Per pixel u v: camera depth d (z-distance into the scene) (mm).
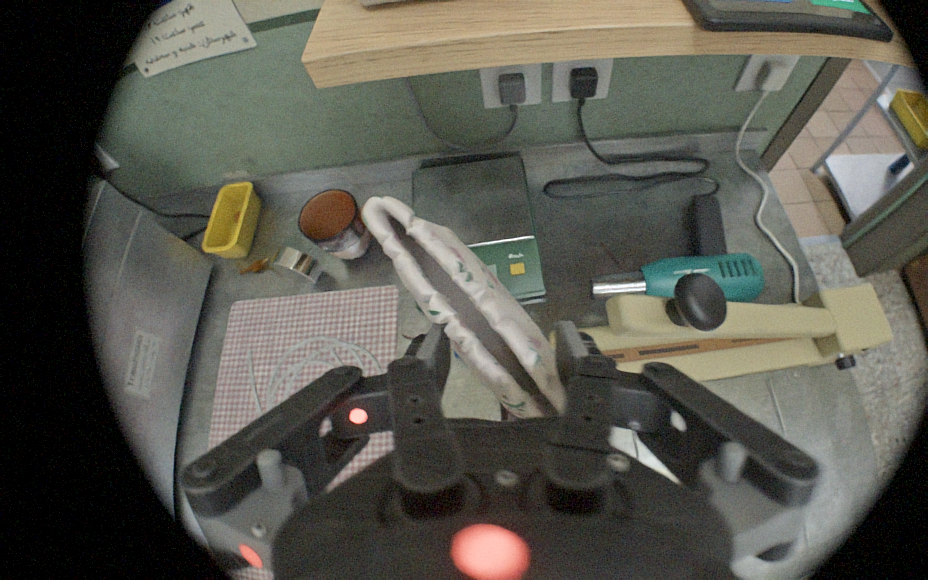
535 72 512
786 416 413
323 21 241
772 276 567
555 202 645
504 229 563
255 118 535
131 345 419
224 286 593
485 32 223
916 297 1359
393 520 62
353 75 237
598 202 642
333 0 254
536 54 238
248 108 517
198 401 506
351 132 586
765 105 604
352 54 224
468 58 236
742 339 448
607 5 234
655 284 502
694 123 634
